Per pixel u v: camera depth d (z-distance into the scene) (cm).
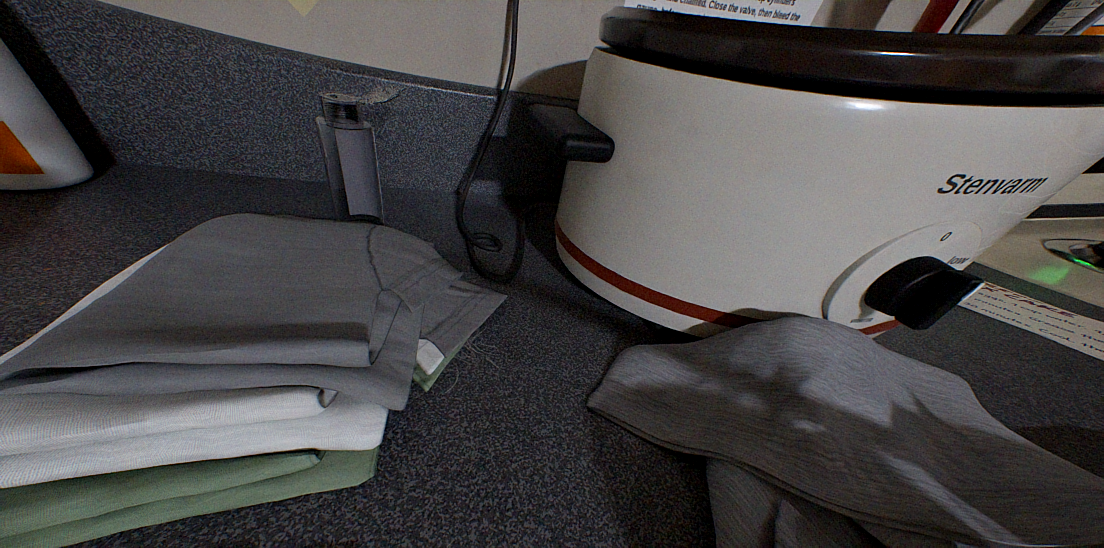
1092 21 41.0
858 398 20.5
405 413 18.7
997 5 48.6
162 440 14.3
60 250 24.5
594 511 16.4
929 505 17.5
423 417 18.7
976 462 21.1
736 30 17.4
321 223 25.8
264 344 15.0
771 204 19.5
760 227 20.2
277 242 22.5
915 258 21.2
